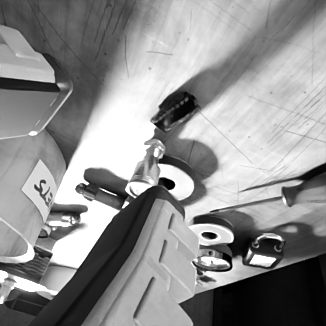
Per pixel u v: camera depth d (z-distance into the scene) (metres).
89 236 0.390
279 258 0.274
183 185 0.220
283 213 0.242
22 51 0.057
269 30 0.126
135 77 0.162
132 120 0.190
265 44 0.131
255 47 0.134
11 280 0.382
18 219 0.176
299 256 0.302
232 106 0.164
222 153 0.197
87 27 0.143
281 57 0.135
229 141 0.187
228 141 0.187
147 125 0.191
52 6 0.138
